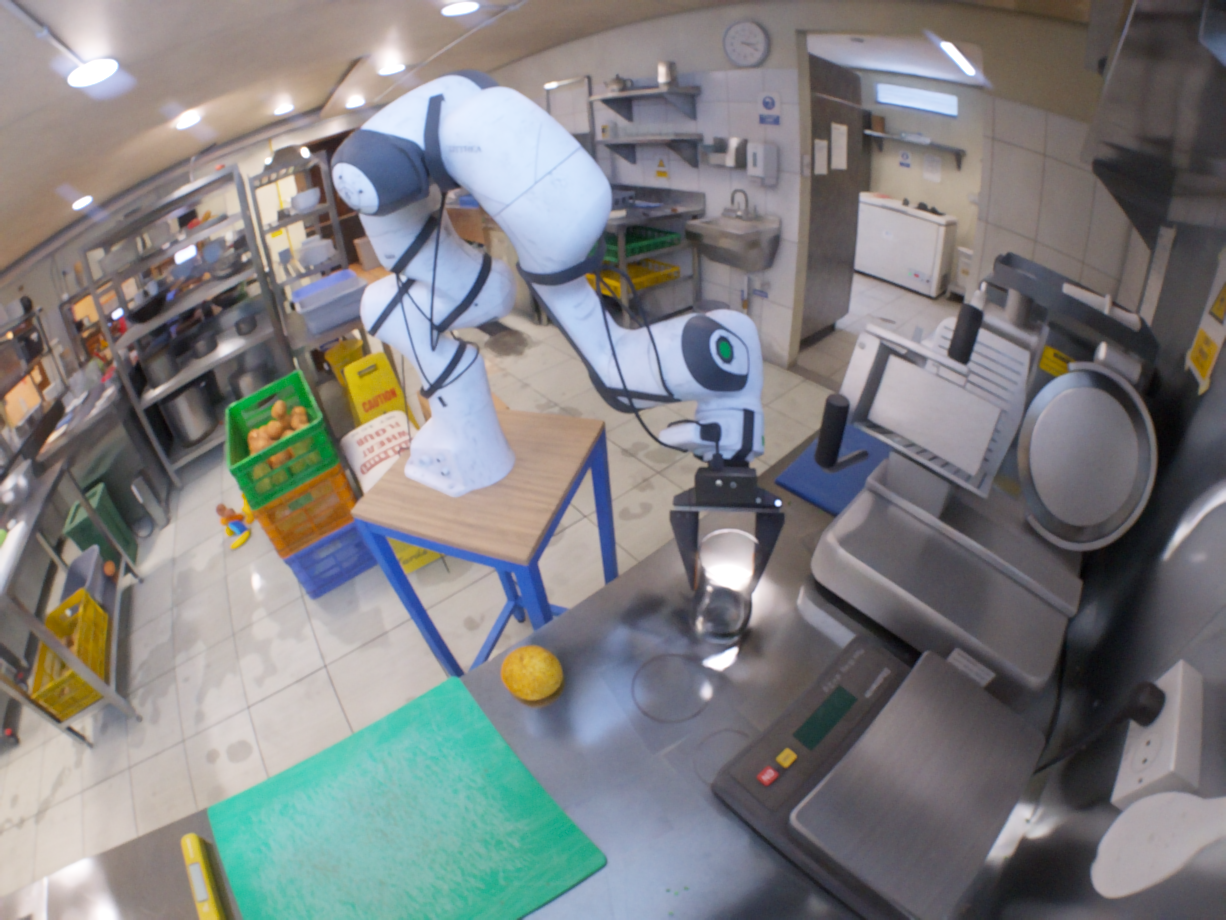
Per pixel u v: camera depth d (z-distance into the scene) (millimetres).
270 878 292
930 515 577
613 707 527
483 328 3710
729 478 502
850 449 863
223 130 2615
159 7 448
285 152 2027
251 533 2015
